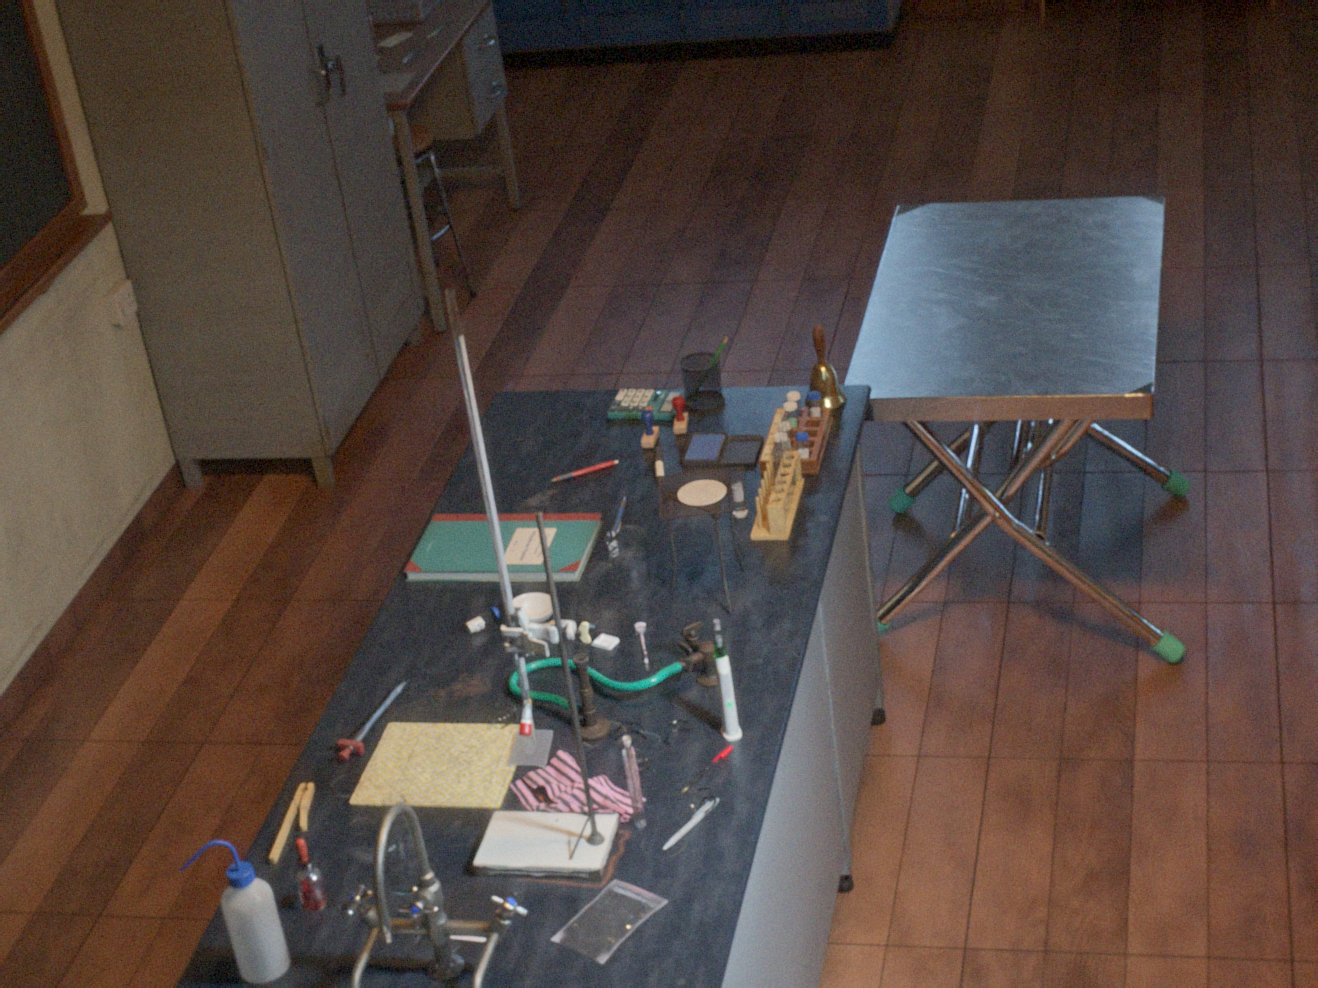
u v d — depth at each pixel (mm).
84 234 5663
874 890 4579
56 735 5436
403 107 6713
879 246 7243
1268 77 8056
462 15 7348
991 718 5024
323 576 5917
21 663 5557
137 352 6175
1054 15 8893
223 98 5778
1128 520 5654
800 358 6641
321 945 3392
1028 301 5099
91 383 5920
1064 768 4839
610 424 4696
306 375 6145
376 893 3043
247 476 6446
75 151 5849
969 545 5649
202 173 5898
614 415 4708
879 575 5583
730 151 8101
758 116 8362
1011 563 5554
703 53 8954
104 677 5631
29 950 4756
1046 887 4521
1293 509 5602
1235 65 8195
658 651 3953
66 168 5761
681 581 4139
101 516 5965
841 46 8827
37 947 4761
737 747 3684
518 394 4867
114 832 5073
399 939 3381
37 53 5615
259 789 5144
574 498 4450
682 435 4616
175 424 6311
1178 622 5249
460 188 8124
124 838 5049
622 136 8363
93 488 5924
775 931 3811
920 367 4892
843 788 4484
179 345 6178
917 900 4537
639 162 8120
